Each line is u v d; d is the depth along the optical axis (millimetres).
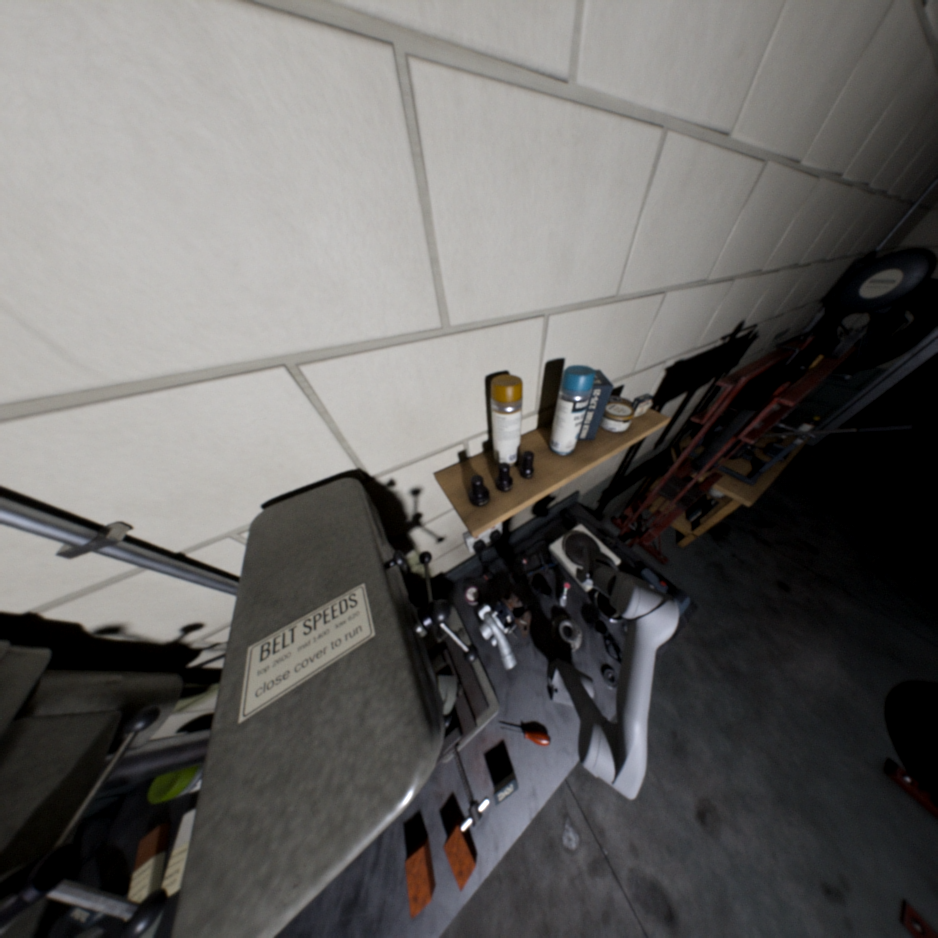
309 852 137
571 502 1161
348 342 296
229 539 364
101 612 328
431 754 170
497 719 651
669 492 1174
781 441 1747
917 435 2836
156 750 357
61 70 140
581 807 1037
